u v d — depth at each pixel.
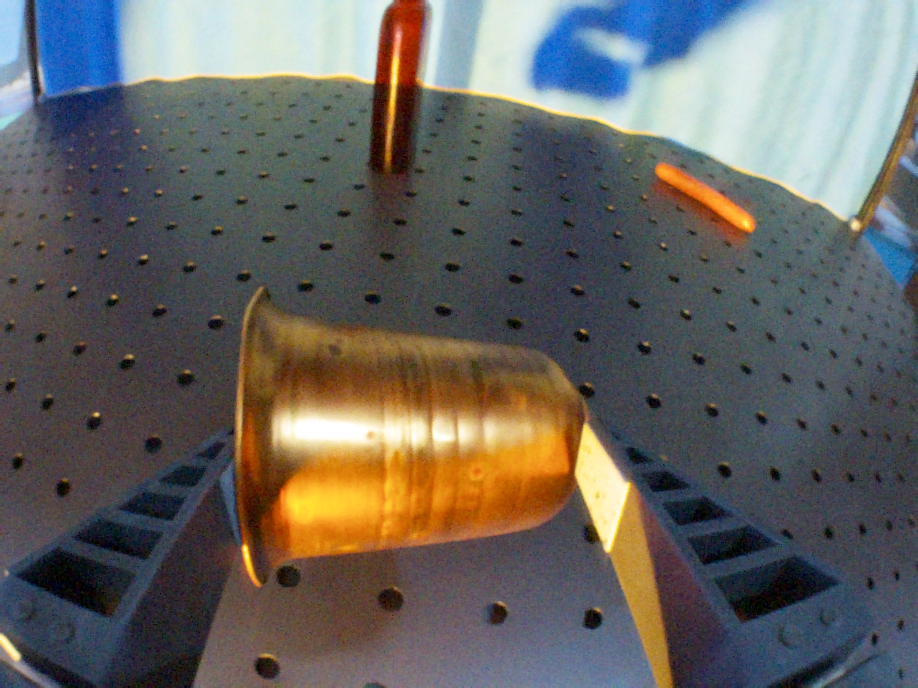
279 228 0.386
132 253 0.345
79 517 0.196
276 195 0.420
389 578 0.214
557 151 0.566
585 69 0.621
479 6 0.579
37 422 0.226
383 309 0.337
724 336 0.371
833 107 0.541
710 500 0.081
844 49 0.455
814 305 0.438
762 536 0.069
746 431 0.303
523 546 0.234
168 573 0.061
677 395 0.318
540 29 0.587
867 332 0.428
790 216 0.600
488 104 0.652
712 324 0.379
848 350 0.394
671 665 0.061
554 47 0.602
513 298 0.363
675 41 0.561
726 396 0.324
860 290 0.497
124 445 0.234
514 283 0.390
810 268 0.497
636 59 0.585
